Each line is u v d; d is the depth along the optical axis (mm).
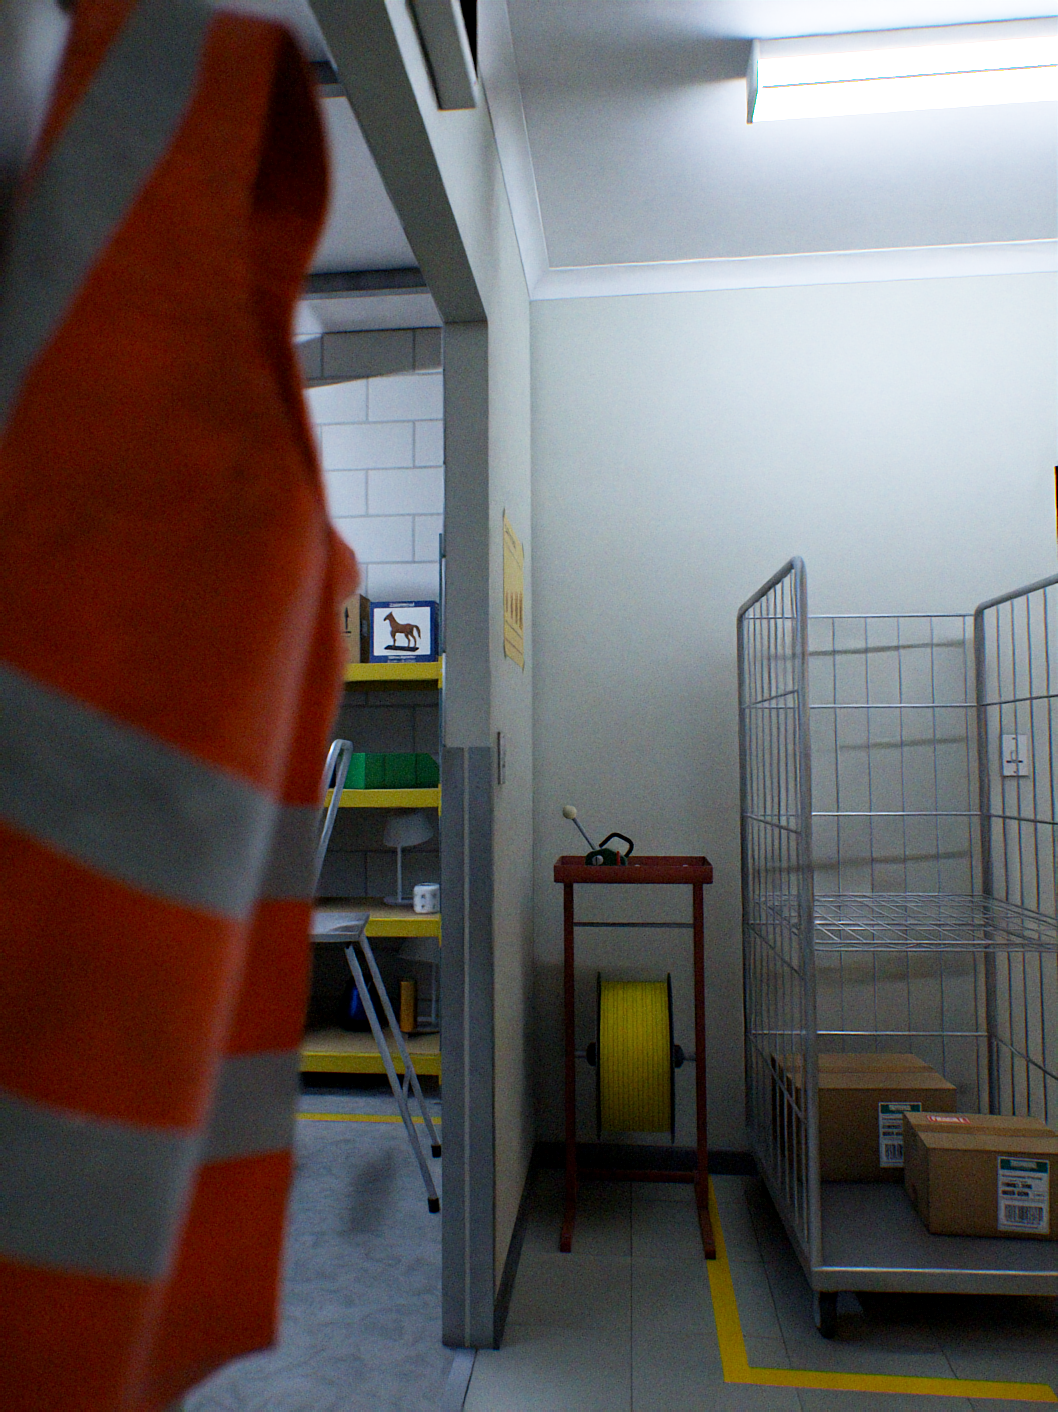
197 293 424
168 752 361
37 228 420
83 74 444
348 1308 2132
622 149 2374
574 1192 2577
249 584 377
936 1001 2778
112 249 424
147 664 374
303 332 4234
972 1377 1878
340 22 1247
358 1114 3298
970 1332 2025
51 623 374
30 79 484
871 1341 1996
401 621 3604
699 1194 2544
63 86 444
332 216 3333
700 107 2223
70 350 403
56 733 366
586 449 2970
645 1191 2695
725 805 2869
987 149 2383
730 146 2365
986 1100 2750
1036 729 2791
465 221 1809
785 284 2929
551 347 2999
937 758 2815
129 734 365
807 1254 2015
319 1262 2328
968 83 1995
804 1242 2060
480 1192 1993
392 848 4079
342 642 571
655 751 2899
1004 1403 1802
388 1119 3245
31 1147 339
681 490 2934
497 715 2166
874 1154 2360
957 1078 2761
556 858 2912
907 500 2864
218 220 433
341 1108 3356
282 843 531
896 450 2875
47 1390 339
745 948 2744
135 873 353
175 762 361
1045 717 2790
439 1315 2103
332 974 4077
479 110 2004
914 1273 1950
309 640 546
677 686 2903
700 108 2226
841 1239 2077
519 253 2733
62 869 352
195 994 370
